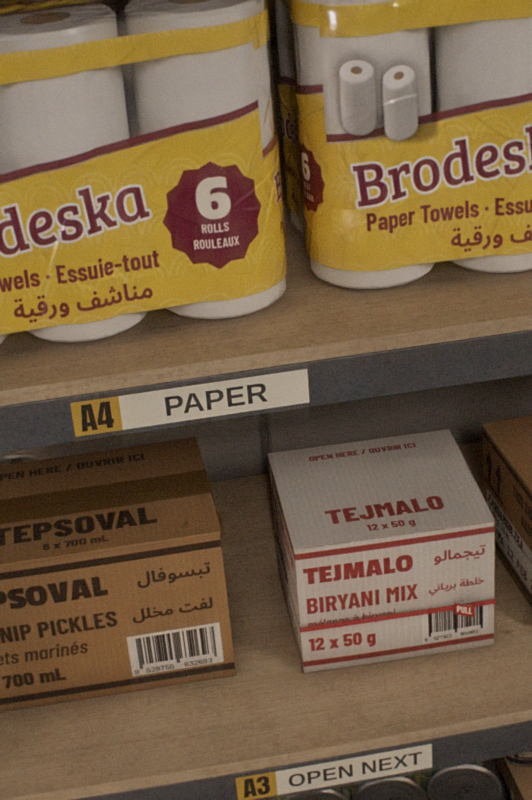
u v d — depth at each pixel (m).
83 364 1.231
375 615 1.515
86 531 1.475
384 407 1.916
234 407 1.241
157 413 1.232
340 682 1.521
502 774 1.821
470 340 1.250
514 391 1.937
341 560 1.477
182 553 1.463
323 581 1.486
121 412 1.225
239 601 1.663
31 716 1.508
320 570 1.480
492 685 1.496
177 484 1.543
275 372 1.233
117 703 1.517
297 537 1.481
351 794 1.710
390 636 1.529
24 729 1.490
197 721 1.483
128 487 1.545
